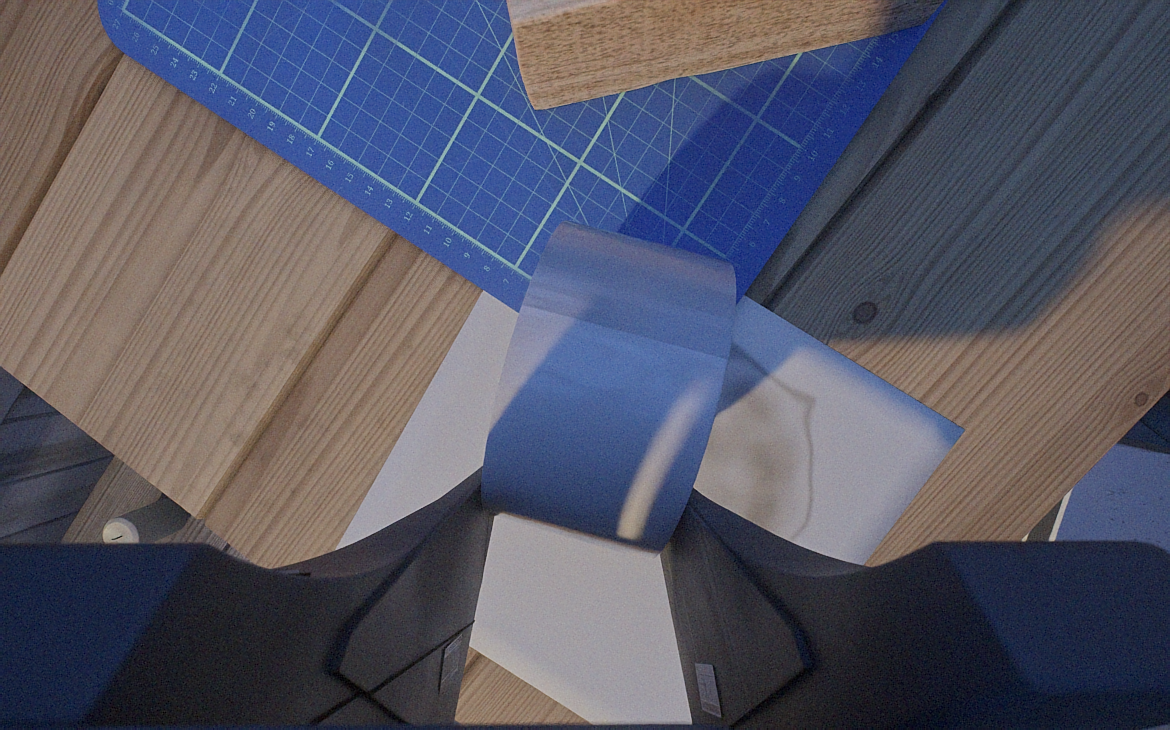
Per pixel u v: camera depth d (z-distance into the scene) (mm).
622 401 103
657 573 207
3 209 216
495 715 220
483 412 206
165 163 207
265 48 195
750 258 188
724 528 92
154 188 209
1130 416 185
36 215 214
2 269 221
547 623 213
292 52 194
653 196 188
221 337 213
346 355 209
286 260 207
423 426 209
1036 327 185
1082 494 271
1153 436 891
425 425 209
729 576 81
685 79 183
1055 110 177
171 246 211
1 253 218
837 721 52
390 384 209
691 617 106
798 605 60
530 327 105
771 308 193
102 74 206
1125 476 268
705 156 185
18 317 220
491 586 214
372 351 208
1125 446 268
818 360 192
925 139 181
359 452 213
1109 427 186
